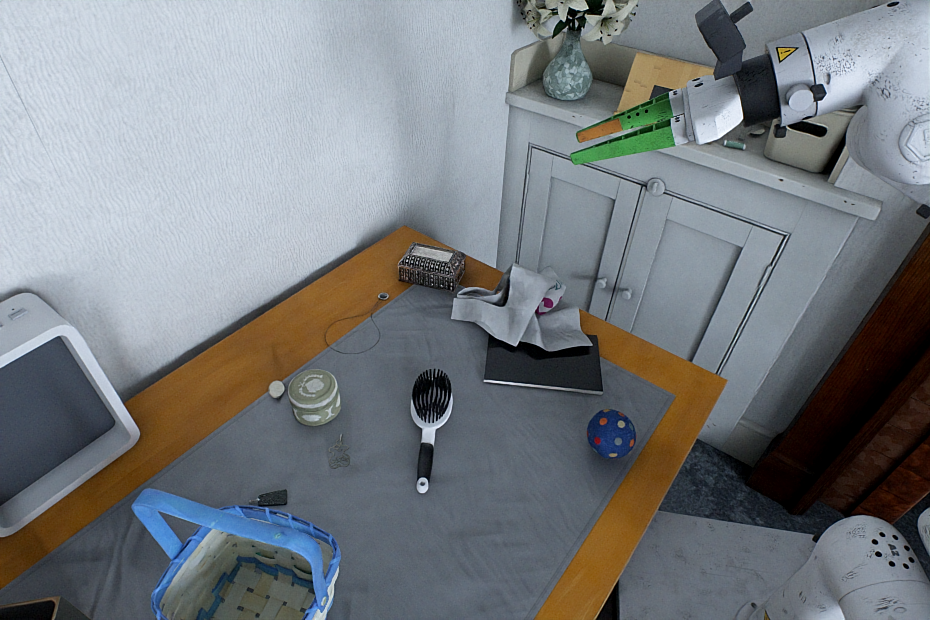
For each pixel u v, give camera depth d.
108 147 0.770
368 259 1.244
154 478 0.825
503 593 0.713
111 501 0.796
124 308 0.898
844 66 0.440
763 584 0.869
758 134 1.354
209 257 0.988
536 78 1.587
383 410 0.930
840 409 1.355
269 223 1.064
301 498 0.807
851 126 0.517
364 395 0.953
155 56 0.766
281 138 0.999
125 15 0.713
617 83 1.577
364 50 1.062
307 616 0.572
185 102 0.830
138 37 0.738
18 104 0.663
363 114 1.134
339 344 1.043
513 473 0.846
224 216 0.976
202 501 0.799
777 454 1.541
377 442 0.883
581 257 1.706
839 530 0.632
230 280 1.049
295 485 0.823
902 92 0.425
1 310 0.707
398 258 1.249
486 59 1.383
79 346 0.725
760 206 1.276
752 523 1.569
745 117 0.493
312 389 0.887
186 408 0.925
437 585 0.719
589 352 1.031
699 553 0.906
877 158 0.450
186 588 0.639
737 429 1.667
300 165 1.062
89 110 0.730
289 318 1.094
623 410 0.940
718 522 0.947
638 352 1.044
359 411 0.927
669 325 1.633
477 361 1.018
